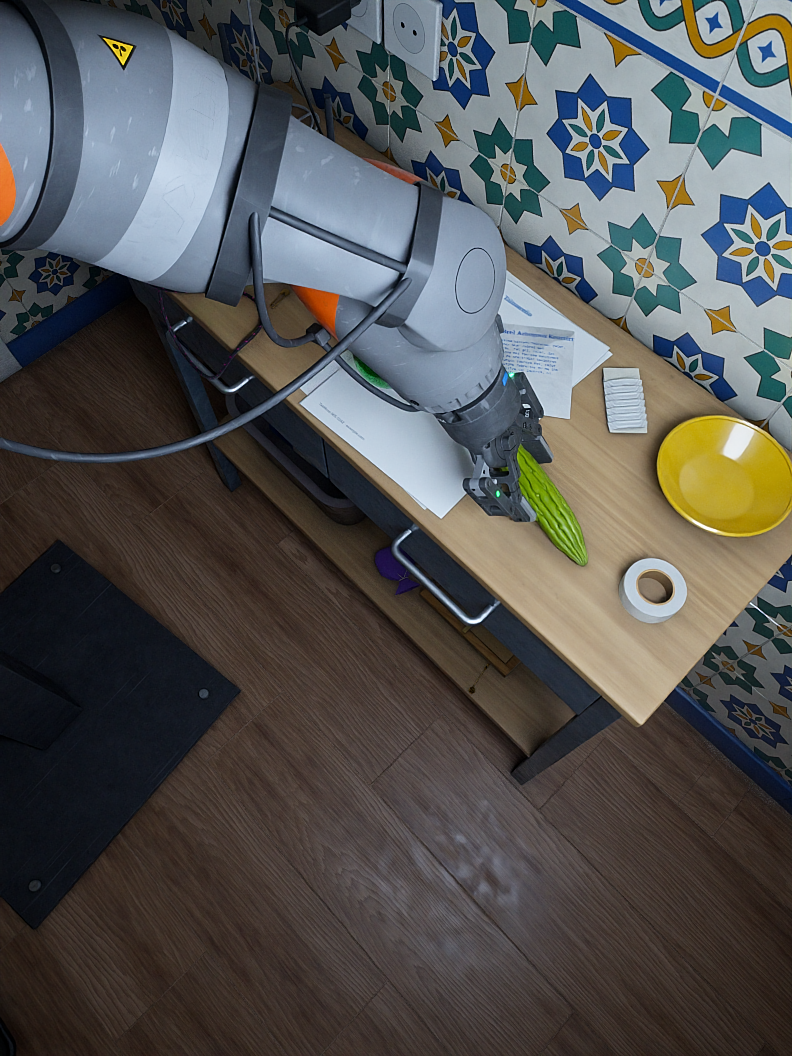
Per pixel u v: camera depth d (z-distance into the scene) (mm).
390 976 1304
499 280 537
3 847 1379
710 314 798
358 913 1344
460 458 813
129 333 1884
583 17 685
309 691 1510
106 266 445
